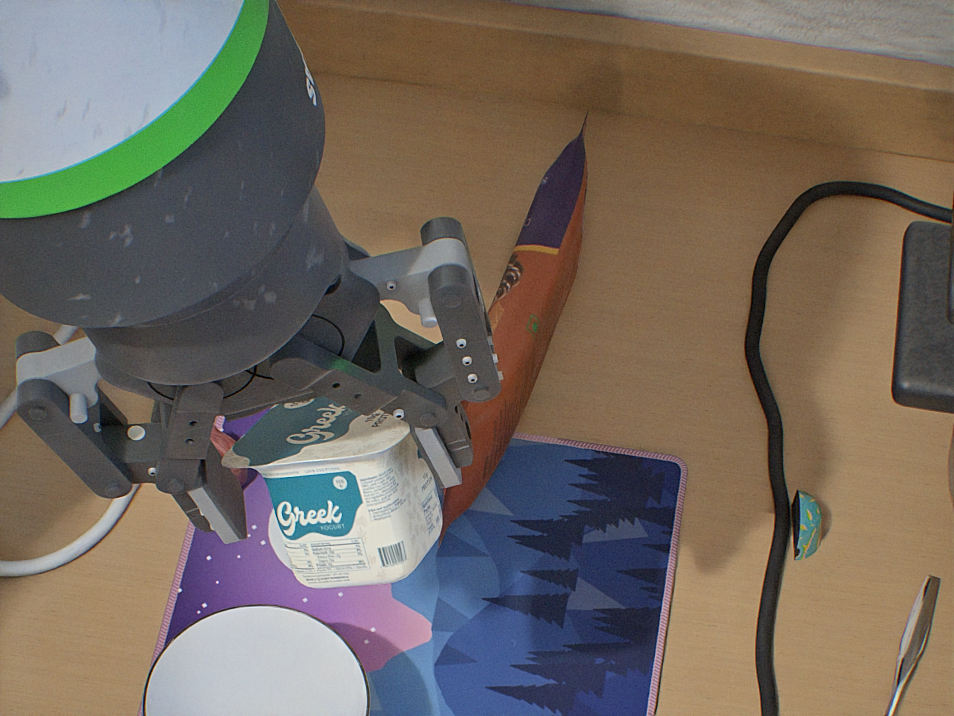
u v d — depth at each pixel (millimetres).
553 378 1111
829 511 1075
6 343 1115
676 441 1094
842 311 1135
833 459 1090
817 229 1162
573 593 1046
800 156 1186
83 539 1051
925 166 1185
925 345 957
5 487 1073
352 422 775
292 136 600
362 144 1184
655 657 1030
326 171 1174
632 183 1174
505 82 1191
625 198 1169
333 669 970
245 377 702
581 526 1065
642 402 1105
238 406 713
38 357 703
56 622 1037
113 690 1020
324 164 1176
